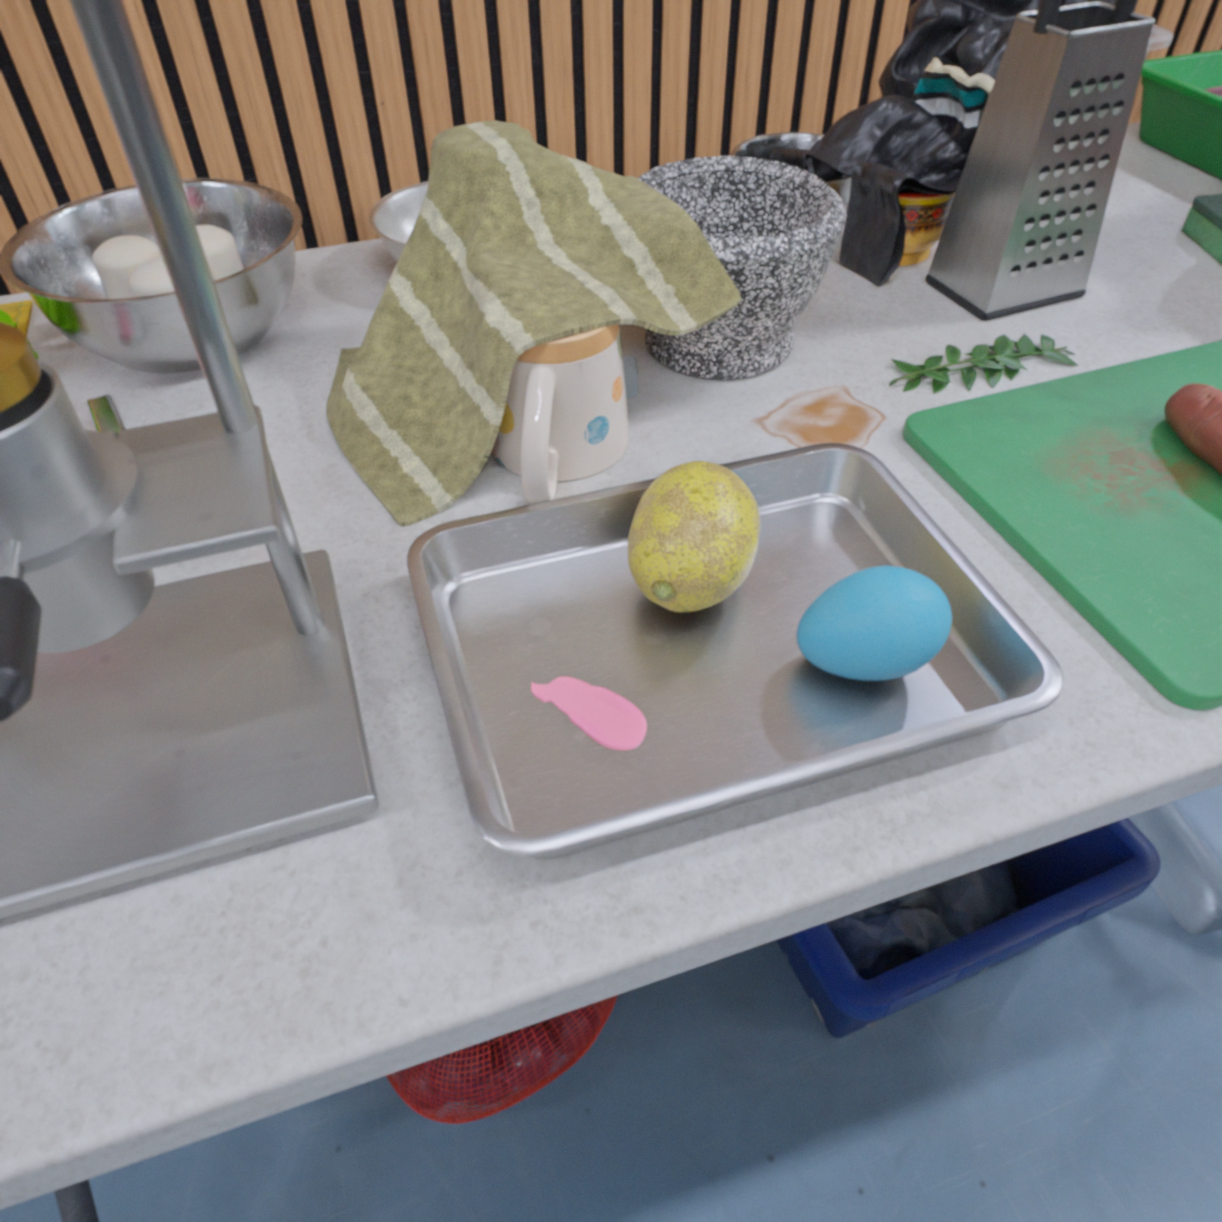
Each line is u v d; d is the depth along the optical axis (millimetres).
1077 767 468
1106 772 466
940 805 454
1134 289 817
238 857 439
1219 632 515
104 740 466
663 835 444
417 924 415
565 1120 1035
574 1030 1025
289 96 872
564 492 629
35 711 479
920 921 1095
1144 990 1126
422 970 400
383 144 930
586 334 578
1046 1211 968
